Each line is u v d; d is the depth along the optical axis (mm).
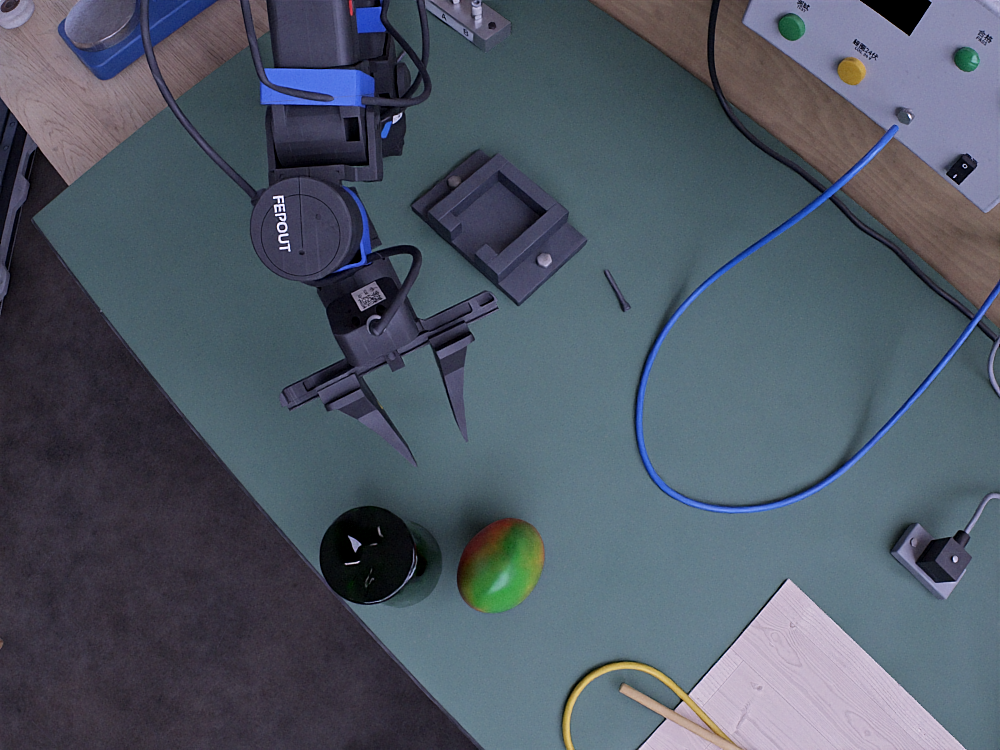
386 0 529
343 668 1352
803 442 622
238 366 649
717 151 718
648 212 695
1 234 1606
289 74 425
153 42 907
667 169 711
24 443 1497
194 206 704
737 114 733
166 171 719
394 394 640
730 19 666
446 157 717
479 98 741
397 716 1323
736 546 594
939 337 652
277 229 405
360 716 1323
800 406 632
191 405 638
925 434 622
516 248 650
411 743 1307
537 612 580
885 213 692
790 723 545
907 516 599
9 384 1542
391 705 1330
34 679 1336
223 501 1457
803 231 688
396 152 712
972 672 553
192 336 659
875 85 500
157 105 881
